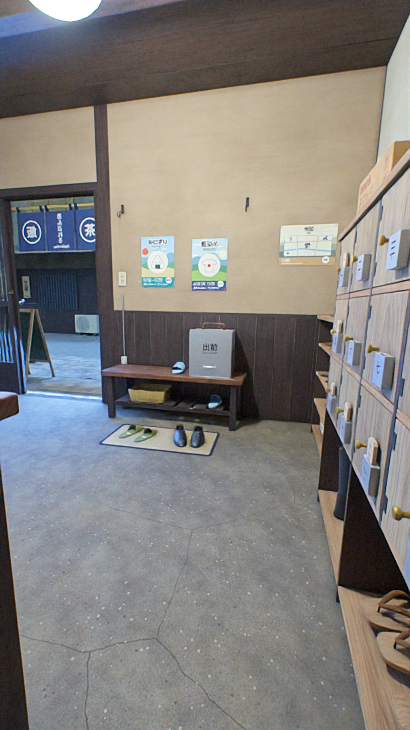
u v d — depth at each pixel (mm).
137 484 1753
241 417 2853
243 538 1358
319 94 2292
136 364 3004
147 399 2707
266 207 2506
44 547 1287
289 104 2346
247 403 2822
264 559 1247
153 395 2682
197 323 2797
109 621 991
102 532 1378
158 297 2841
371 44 2001
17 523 1424
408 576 499
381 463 712
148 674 851
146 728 742
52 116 2770
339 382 1242
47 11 1218
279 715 770
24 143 2874
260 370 2743
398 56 1946
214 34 1952
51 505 1556
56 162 2836
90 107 2682
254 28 1904
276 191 2469
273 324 2649
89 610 1025
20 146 2887
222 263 2654
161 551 1278
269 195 2485
